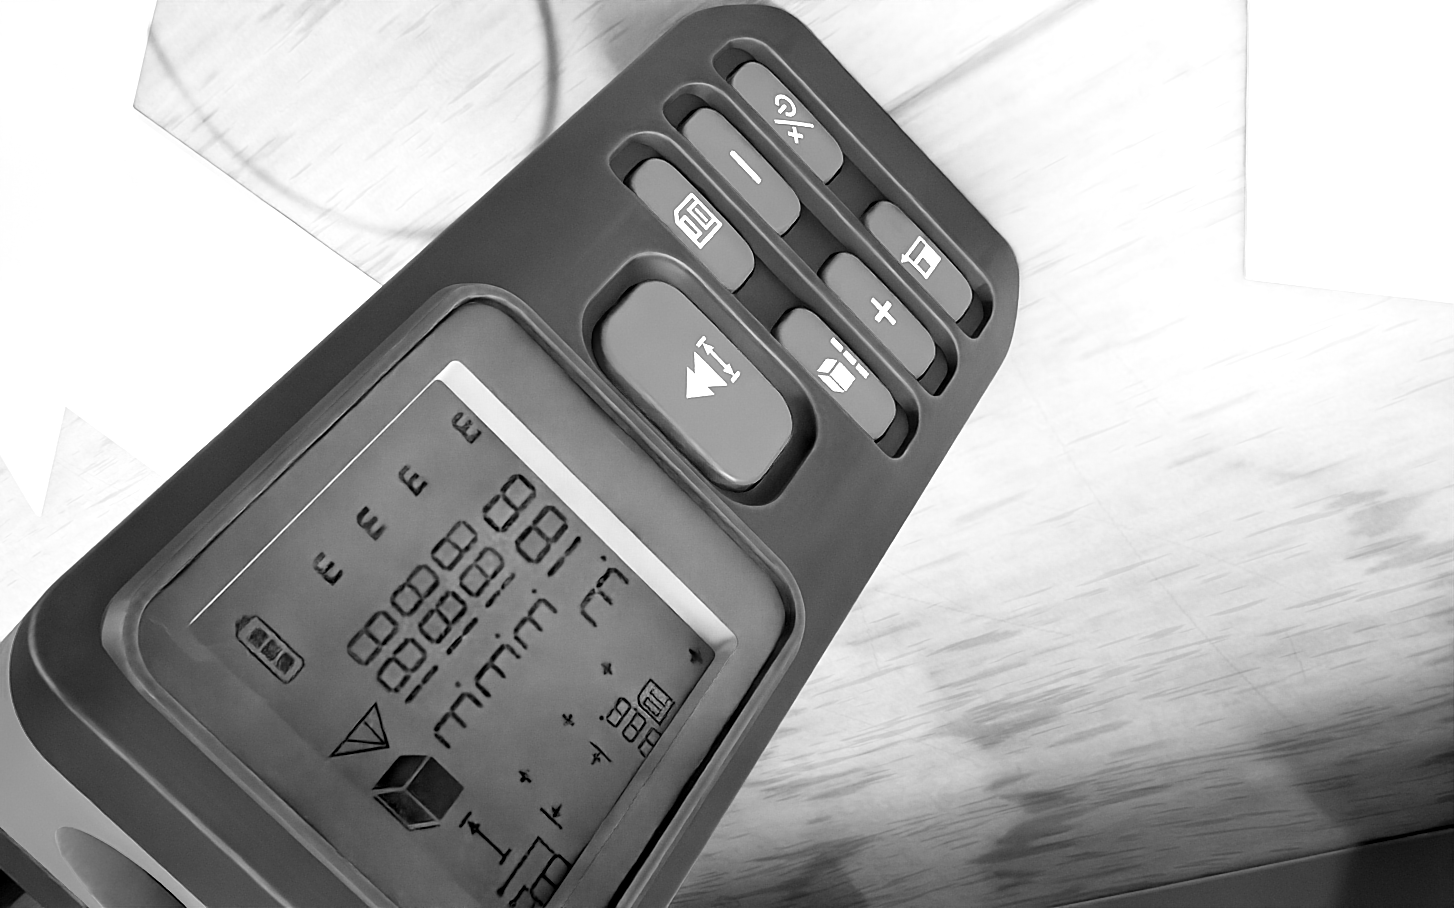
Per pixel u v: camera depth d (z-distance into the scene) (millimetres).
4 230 288
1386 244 190
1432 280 191
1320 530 216
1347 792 237
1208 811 249
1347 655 224
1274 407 209
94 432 310
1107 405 219
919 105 206
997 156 206
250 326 276
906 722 265
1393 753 230
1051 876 271
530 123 232
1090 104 197
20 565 345
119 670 127
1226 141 193
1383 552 214
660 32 216
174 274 276
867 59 206
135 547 135
